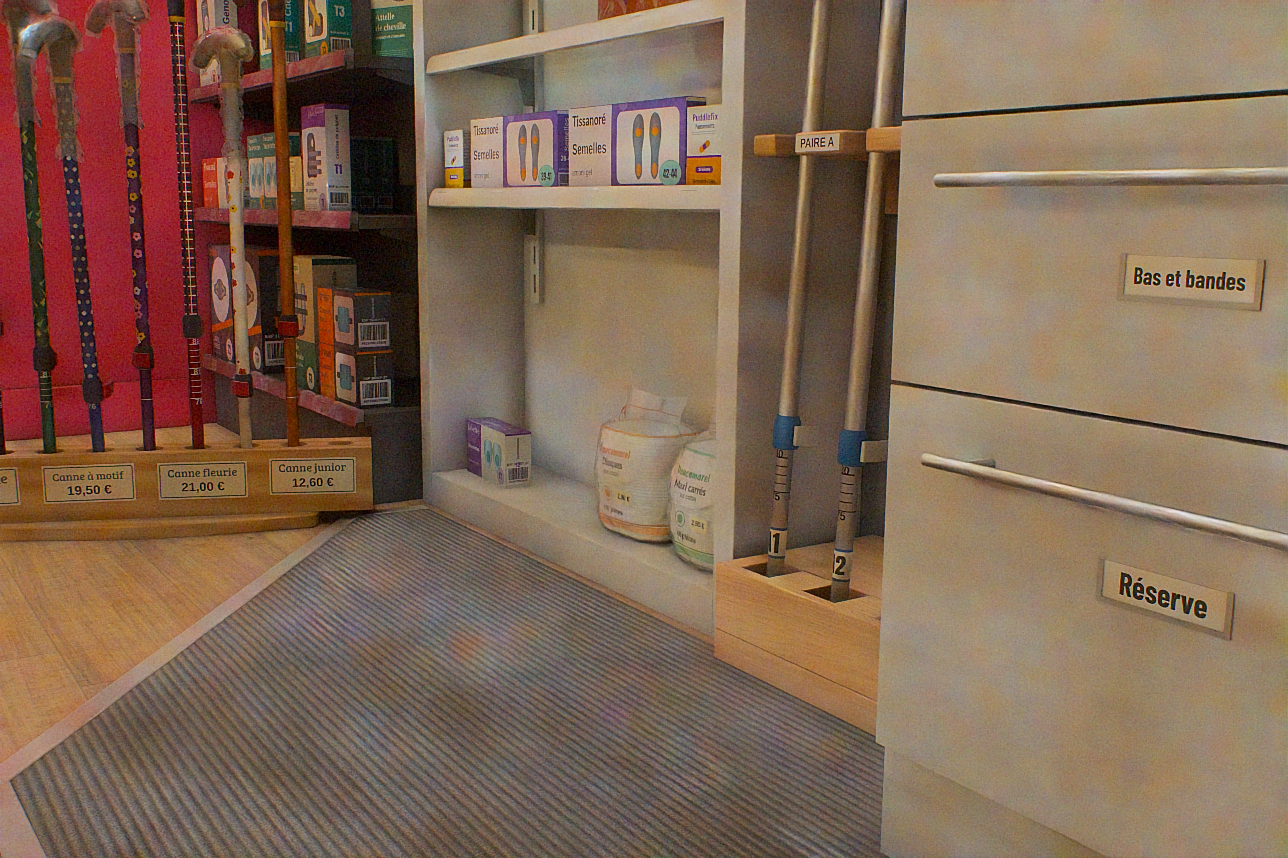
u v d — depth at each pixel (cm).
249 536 207.5
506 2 223.5
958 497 94.8
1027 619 90.4
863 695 131.7
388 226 223.8
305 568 188.3
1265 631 75.5
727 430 154.4
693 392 192.3
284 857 105.3
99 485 207.5
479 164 210.6
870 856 106.3
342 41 230.5
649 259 199.0
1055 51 84.3
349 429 236.5
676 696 140.5
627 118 173.7
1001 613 92.3
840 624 133.5
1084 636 86.4
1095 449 84.4
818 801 116.0
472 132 211.8
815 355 158.3
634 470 179.9
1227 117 74.7
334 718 133.7
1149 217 79.5
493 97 224.8
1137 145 79.8
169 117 297.0
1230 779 78.2
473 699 139.2
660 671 148.0
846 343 160.8
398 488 232.0
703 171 159.0
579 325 218.5
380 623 164.0
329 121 233.5
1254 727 76.6
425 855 105.8
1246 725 77.0
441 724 132.4
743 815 113.2
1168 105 77.8
